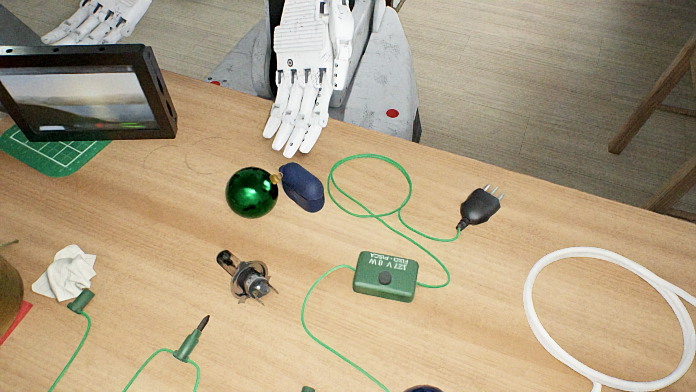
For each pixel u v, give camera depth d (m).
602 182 1.495
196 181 0.579
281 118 0.534
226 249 0.522
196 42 1.939
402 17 2.036
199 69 1.836
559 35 1.954
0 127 0.636
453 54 1.883
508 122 1.655
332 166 0.584
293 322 0.471
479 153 1.570
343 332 0.465
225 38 1.954
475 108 1.698
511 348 0.455
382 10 1.352
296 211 0.552
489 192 0.567
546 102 1.715
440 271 0.504
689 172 1.059
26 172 0.589
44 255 0.519
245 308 0.481
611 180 1.499
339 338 0.462
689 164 1.064
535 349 0.454
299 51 0.509
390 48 1.291
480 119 1.665
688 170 1.061
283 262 0.512
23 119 0.583
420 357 0.450
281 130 0.517
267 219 0.545
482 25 1.999
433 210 0.551
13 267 0.483
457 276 0.501
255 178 0.509
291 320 0.473
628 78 1.791
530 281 0.476
